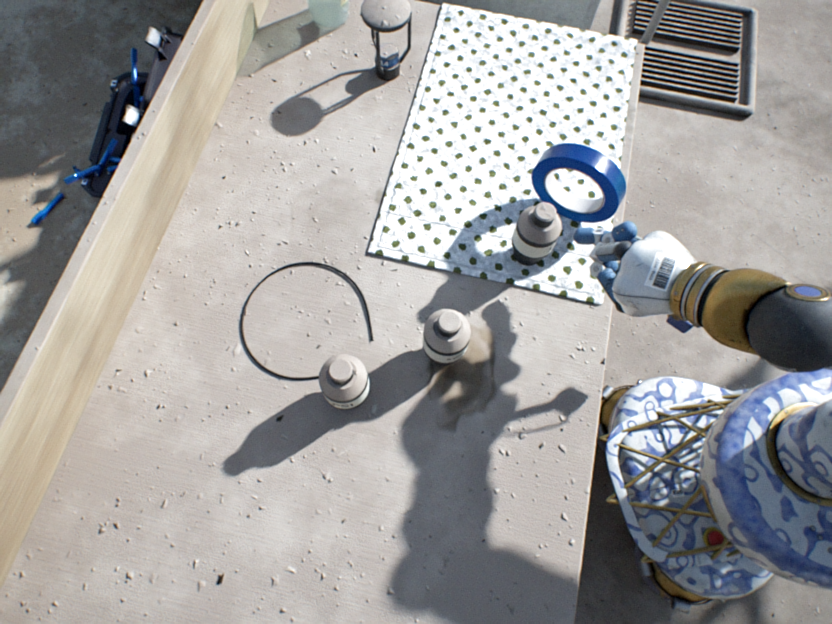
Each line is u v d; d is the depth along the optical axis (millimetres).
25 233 1794
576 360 729
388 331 738
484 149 840
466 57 903
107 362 717
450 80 886
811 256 1809
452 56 904
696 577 1228
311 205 805
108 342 713
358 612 621
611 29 2145
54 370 626
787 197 1888
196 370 715
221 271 765
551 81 888
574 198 786
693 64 2072
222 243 781
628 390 1400
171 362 719
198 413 696
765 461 916
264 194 810
